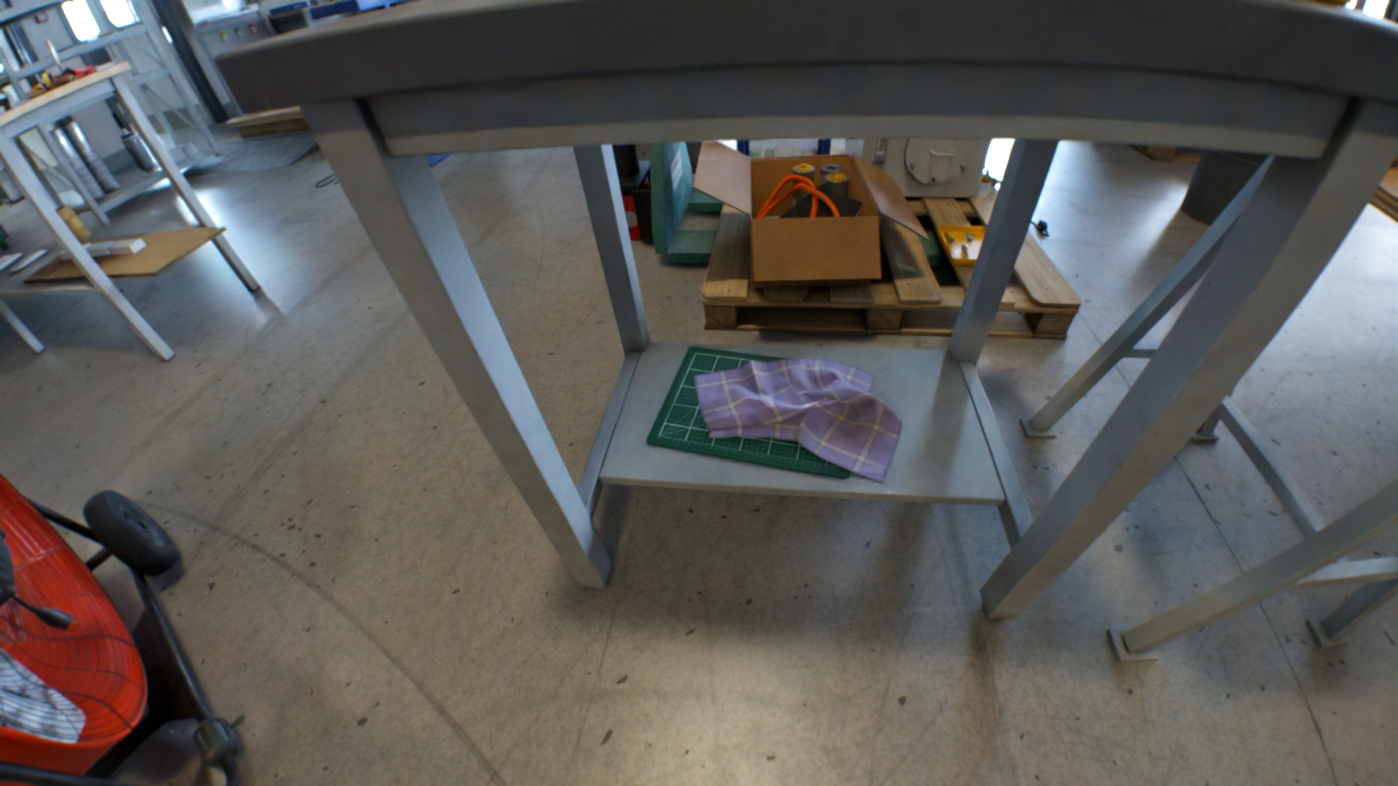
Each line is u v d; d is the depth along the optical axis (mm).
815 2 227
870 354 1003
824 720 683
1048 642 731
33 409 1321
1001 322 1305
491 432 551
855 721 679
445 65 264
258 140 3403
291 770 646
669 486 813
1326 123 247
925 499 757
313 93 281
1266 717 601
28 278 1387
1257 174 640
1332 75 204
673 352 1047
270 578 887
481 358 470
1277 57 206
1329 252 290
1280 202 295
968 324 908
